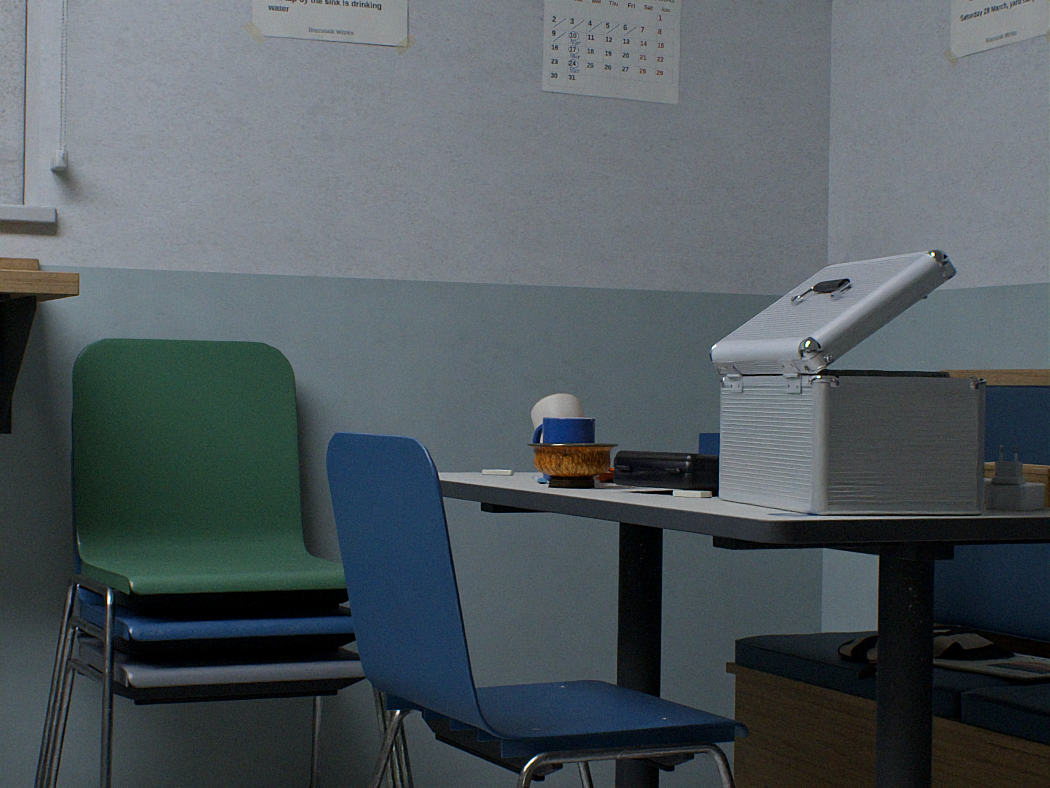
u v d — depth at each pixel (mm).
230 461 3471
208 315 3538
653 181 3906
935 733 2992
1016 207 3525
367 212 3660
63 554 3435
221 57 3544
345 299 3644
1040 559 3345
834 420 2254
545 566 3816
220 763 3554
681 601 3940
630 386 3889
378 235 3670
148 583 2993
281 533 3479
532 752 2486
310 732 3623
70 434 3439
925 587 2494
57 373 3428
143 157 3487
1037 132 3476
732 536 2232
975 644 3195
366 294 3661
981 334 3611
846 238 4013
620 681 3161
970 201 3646
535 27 3798
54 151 3386
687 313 3940
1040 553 3347
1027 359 3492
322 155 3623
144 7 3486
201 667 3041
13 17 3515
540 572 3812
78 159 3440
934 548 2468
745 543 2396
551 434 3027
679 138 3929
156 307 3499
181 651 3106
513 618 3789
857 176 3980
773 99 4018
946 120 3715
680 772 3943
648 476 2678
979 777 2894
